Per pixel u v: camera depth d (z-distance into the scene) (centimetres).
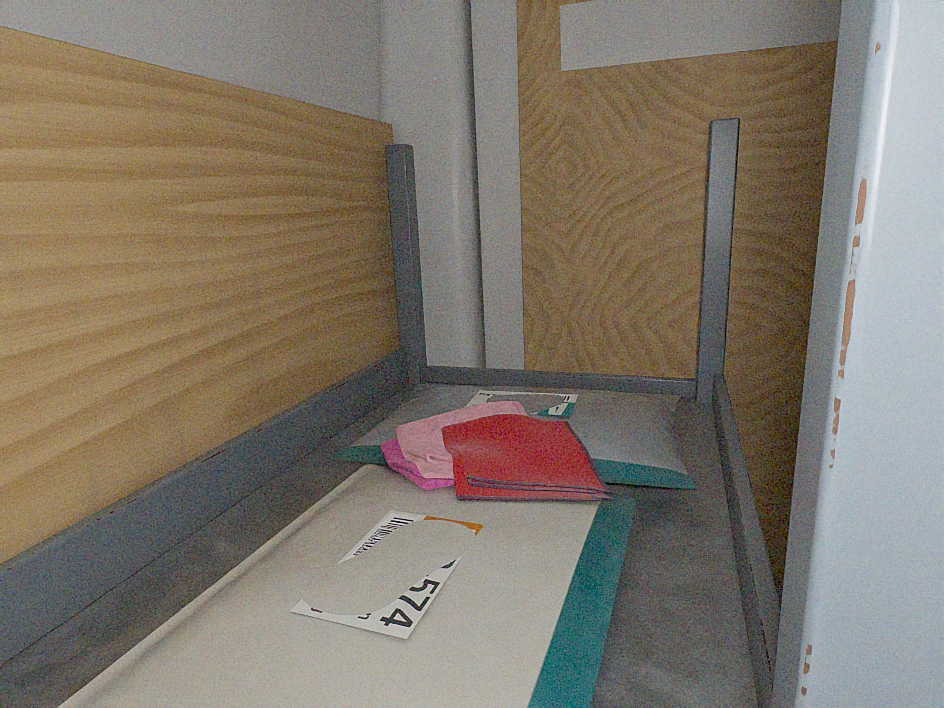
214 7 47.1
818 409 10.7
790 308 69.4
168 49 43.6
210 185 46.5
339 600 28.7
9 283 32.8
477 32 73.7
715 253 62.3
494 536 34.0
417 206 78.0
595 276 75.6
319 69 63.0
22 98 33.0
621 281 74.7
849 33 9.7
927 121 8.5
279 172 54.4
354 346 68.5
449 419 50.0
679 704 27.2
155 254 41.9
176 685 25.2
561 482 42.5
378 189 72.3
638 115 69.4
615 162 71.5
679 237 71.3
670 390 68.8
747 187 67.7
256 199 51.6
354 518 37.3
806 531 11.2
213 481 45.1
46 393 35.0
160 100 41.7
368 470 48.1
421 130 75.3
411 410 56.8
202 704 24.0
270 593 29.9
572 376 72.1
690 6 65.0
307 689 24.1
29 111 33.4
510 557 32.3
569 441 47.8
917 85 8.4
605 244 74.2
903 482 9.8
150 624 34.1
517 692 24.4
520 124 73.8
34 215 33.9
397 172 71.1
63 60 35.1
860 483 10.0
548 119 72.6
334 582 30.0
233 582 33.0
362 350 70.2
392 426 54.1
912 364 9.3
